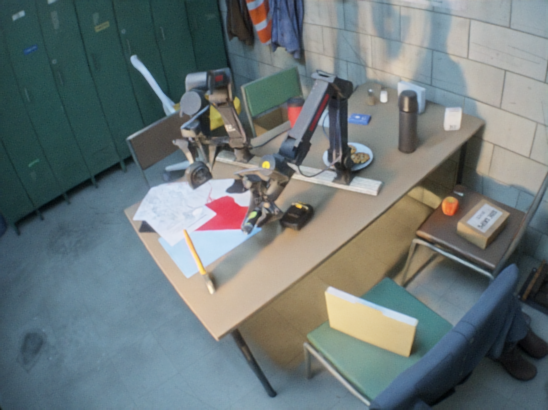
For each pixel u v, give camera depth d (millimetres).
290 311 1779
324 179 1433
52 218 2394
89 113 2463
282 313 1770
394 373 1052
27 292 1744
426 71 1935
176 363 1496
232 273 1094
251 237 1223
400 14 1880
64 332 1548
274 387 1418
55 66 2117
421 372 718
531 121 1609
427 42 1845
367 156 1531
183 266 1114
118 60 2506
